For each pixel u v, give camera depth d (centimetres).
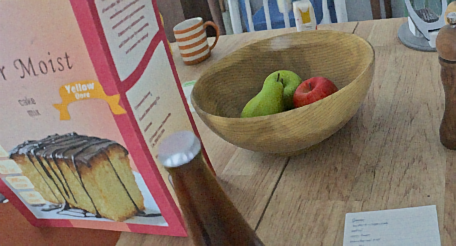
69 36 33.8
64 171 43.3
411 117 65.3
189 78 90.9
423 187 51.4
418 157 56.6
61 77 36.3
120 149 40.6
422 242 43.6
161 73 45.9
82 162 42.2
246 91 69.2
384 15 284.3
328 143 62.1
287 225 48.2
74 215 47.6
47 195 46.0
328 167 57.2
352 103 54.5
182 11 256.3
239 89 68.6
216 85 65.1
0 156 42.6
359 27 102.4
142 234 47.8
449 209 47.5
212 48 100.7
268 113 59.3
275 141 51.4
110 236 47.4
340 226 47.3
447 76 52.4
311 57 72.7
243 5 213.5
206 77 63.2
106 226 48.1
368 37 96.0
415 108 67.4
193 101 54.7
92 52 34.7
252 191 54.3
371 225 46.8
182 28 99.2
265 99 59.7
